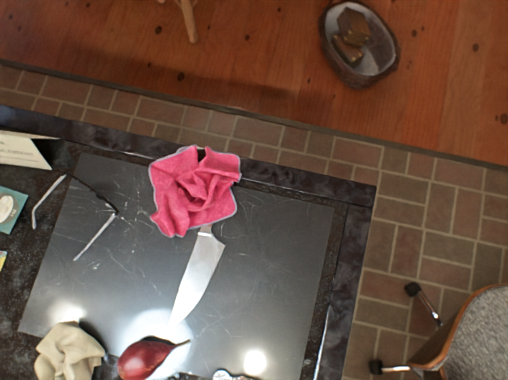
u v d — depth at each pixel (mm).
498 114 1836
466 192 1756
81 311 753
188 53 1903
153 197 801
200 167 763
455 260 1691
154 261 773
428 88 1864
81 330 710
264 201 799
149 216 792
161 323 748
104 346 739
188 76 1876
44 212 796
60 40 1917
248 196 801
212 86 1865
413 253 1697
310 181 810
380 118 1831
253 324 748
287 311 753
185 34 1925
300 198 803
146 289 762
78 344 687
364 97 1854
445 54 1903
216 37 1921
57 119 839
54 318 750
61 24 1936
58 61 1893
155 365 689
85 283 764
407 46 1912
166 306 755
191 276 762
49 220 793
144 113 1835
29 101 1848
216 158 811
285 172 815
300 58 1897
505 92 1860
